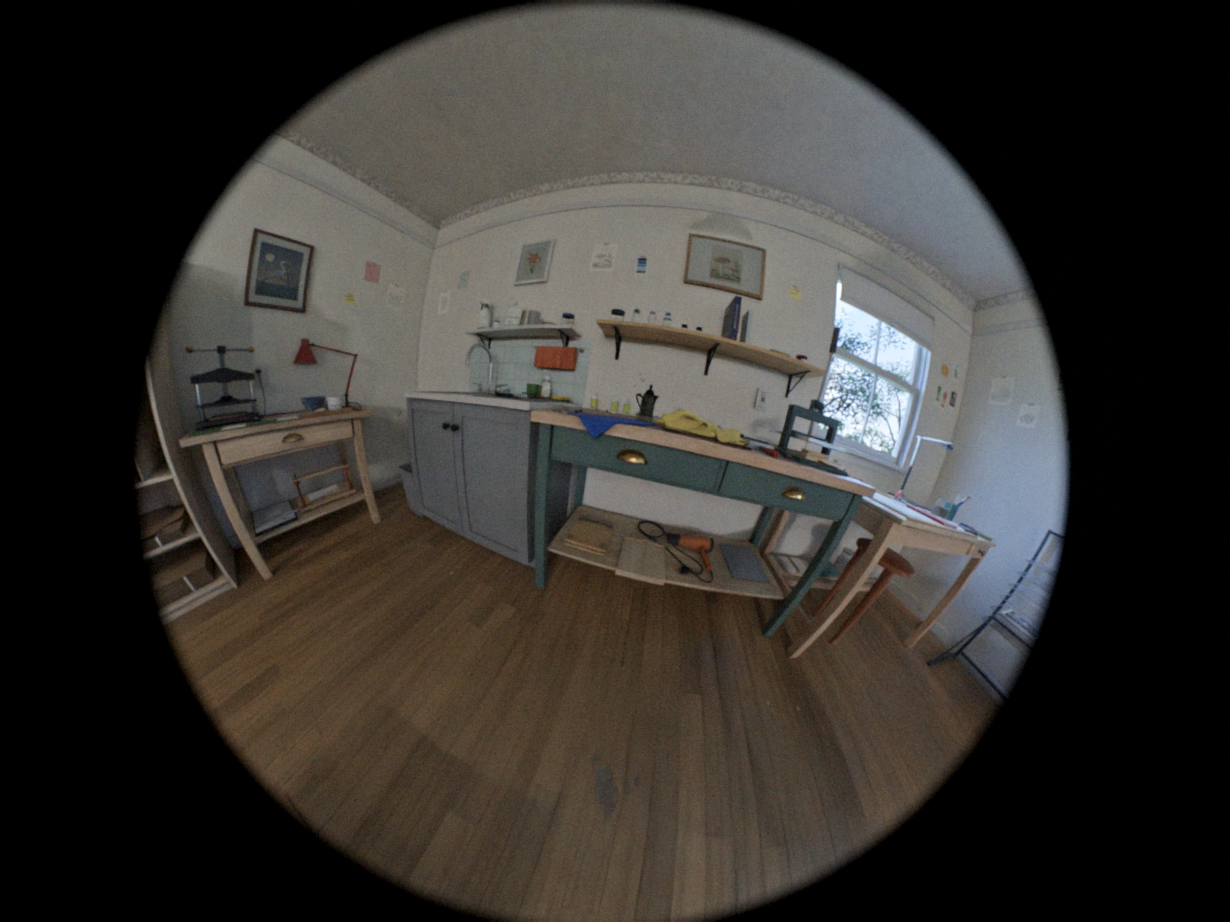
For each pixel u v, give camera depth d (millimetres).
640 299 1000
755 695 487
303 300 486
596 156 608
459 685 449
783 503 582
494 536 997
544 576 938
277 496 585
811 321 780
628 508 1357
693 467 632
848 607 815
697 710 469
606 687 553
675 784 257
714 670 613
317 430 610
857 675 425
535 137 474
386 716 267
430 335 1375
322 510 707
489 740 325
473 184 734
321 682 234
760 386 973
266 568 359
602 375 1172
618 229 886
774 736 331
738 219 704
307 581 481
